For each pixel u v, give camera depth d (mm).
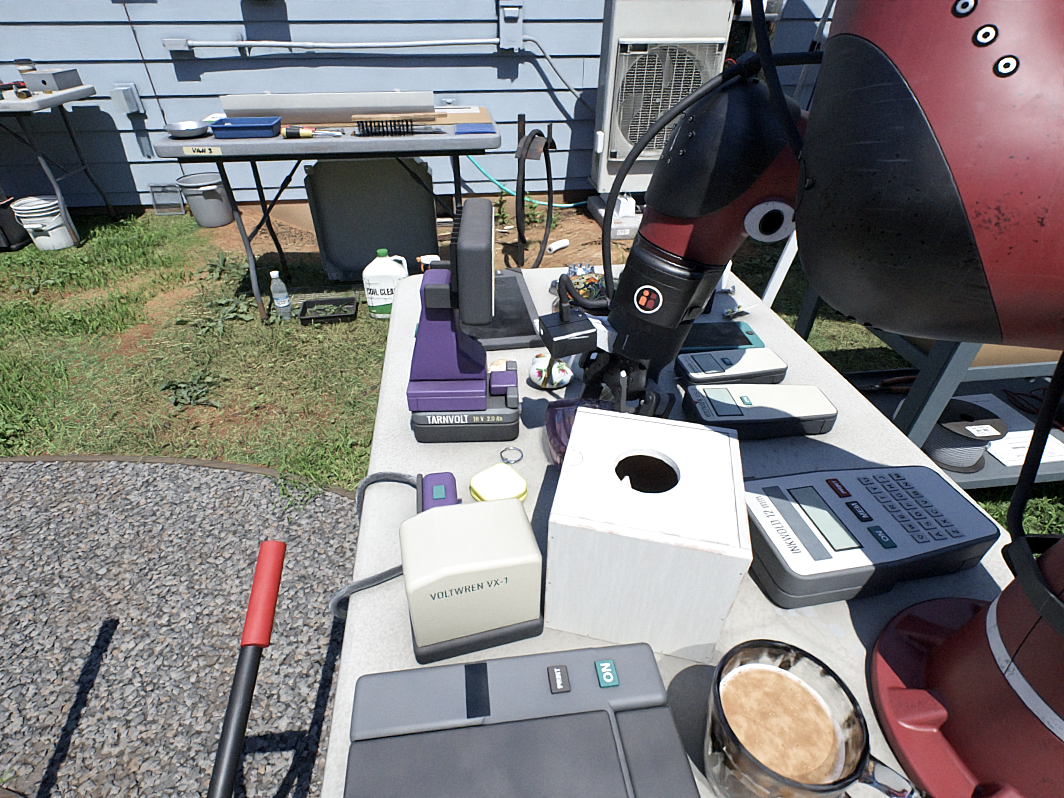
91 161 3335
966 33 221
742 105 379
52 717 1072
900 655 401
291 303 2501
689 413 625
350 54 3167
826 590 427
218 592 1303
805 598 429
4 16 2889
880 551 432
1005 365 1079
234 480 1603
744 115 378
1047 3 212
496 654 413
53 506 1522
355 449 1708
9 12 2882
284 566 1356
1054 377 336
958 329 266
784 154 393
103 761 1015
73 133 3072
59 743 1037
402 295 906
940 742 354
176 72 3126
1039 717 299
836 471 505
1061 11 212
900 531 449
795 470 572
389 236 2710
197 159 1904
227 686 1126
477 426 591
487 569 359
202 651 1186
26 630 1225
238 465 1640
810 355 755
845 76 257
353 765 290
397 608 444
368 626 431
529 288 928
